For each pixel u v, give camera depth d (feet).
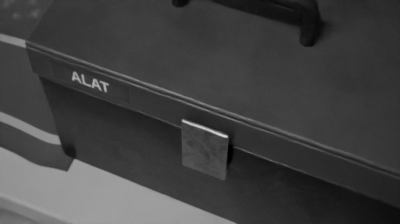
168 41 1.726
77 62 1.684
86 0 1.838
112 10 1.809
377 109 1.568
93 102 1.790
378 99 1.590
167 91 1.608
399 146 1.492
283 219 1.807
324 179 1.583
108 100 1.753
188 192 1.934
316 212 1.706
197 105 1.592
